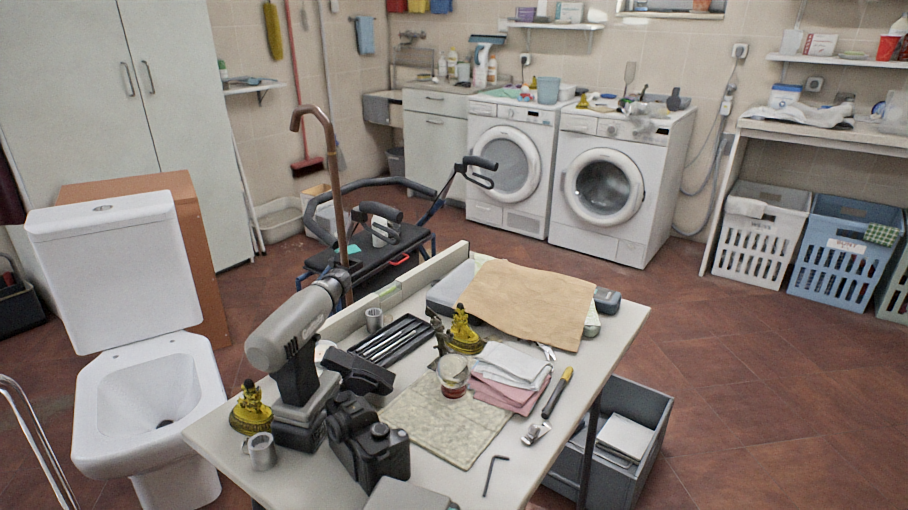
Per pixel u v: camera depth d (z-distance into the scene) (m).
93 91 2.074
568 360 0.959
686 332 2.382
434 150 3.613
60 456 1.708
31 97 1.917
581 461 1.478
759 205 2.591
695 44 2.884
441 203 1.886
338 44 3.703
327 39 3.612
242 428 0.785
